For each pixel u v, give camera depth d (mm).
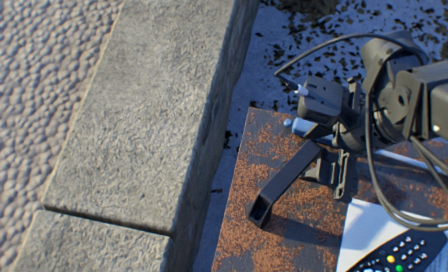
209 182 1583
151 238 1018
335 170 745
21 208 1602
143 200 1056
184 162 1097
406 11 1978
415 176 849
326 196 832
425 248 769
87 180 1077
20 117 1758
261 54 1878
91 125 1140
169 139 1124
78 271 987
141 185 1072
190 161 1099
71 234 1021
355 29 1935
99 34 1931
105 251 1005
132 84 1192
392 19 1958
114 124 1141
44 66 1860
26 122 1749
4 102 1787
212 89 1190
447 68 607
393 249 763
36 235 1020
